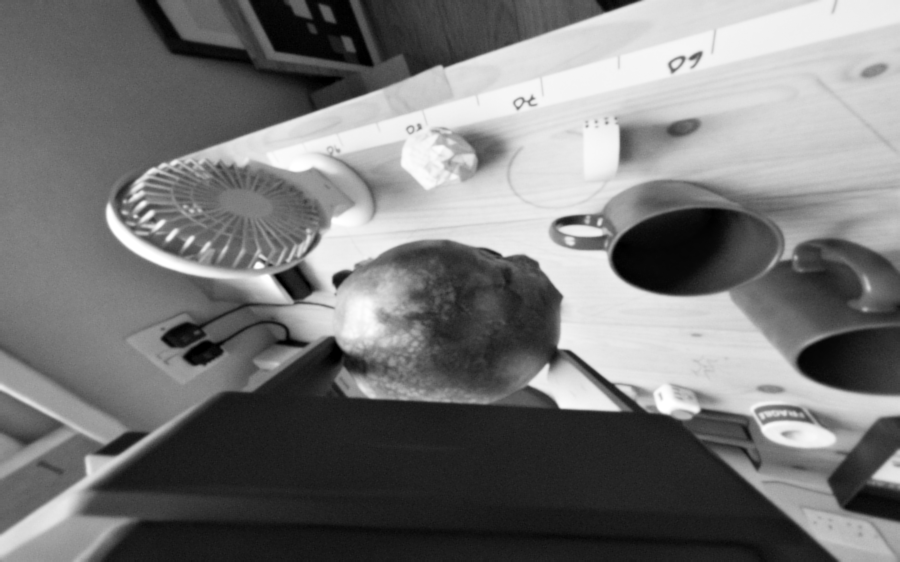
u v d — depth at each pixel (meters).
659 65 0.190
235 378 0.591
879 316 0.160
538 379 0.432
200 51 0.551
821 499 0.926
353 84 0.720
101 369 0.432
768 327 0.206
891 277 0.156
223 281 0.465
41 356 0.386
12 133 0.378
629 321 0.318
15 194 0.377
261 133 0.328
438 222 0.322
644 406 0.393
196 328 0.509
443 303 0.097
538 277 0.112
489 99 0.234
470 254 0.110
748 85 0.183
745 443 0.315
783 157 0.198
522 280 0.109
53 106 0.409
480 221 0.304
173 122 0.529
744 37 0.172
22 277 0.377
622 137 0.221
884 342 0.202
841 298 0.180
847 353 0.210
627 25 0.184
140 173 0.217
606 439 0.051
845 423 0.307
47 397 0.370
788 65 0.173
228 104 0.614
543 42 0.203
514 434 0.051
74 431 0.407
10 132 0.377
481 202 0.291
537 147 0.244
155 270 0.493
